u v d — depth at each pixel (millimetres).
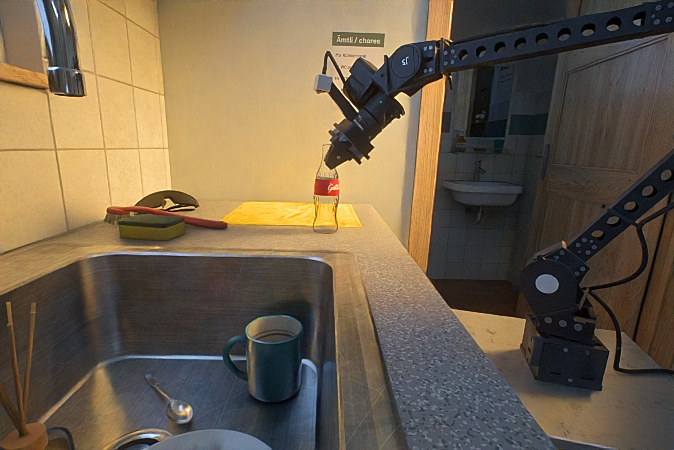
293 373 476
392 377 269
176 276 549
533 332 573
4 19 571
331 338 380
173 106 1029
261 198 1097
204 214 854
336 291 419
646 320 1354
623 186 1440
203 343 569
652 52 1342
